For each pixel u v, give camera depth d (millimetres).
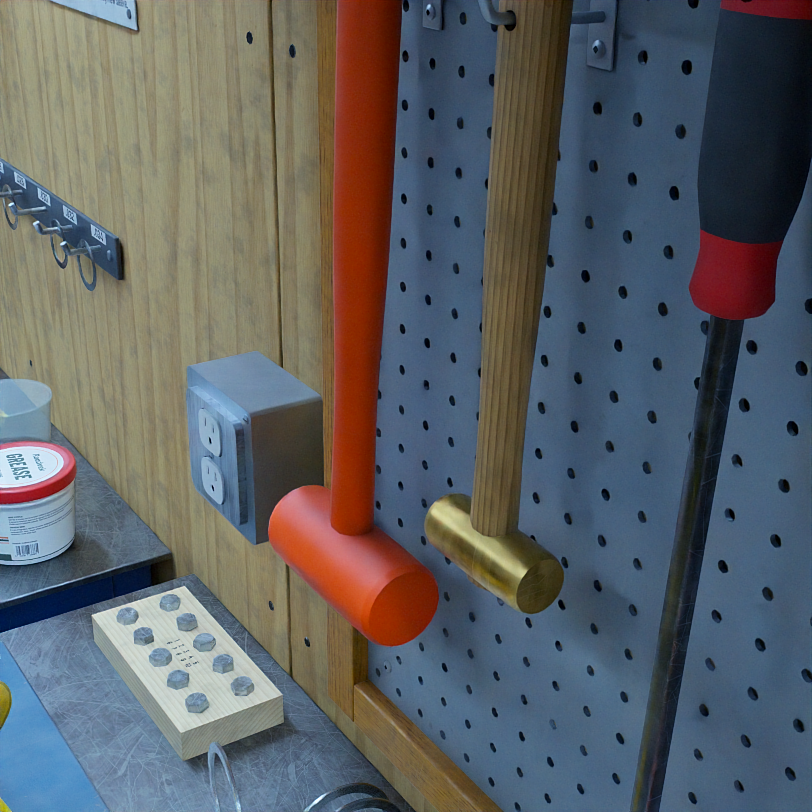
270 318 934
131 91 1063
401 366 751
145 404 1203
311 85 810
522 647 705
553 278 611
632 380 579
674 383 557
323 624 974
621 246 566
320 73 729
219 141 941
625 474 598
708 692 582
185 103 977
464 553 614
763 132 417
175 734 955
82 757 956
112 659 1055
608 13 539
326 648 979
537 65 517
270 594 1049
